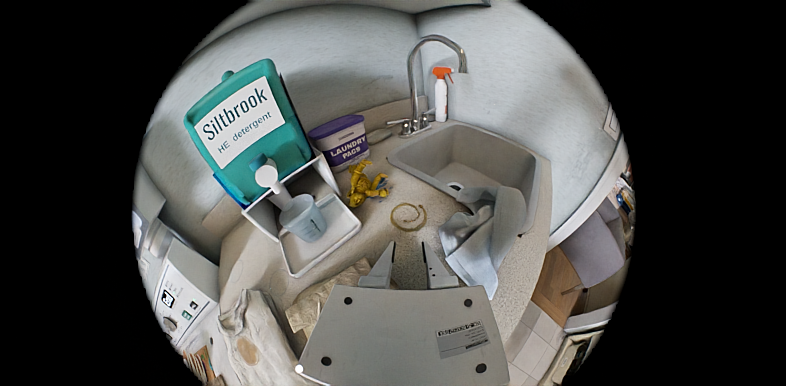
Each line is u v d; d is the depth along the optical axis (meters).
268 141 0.141
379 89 0.415
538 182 0.225
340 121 0.323
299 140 0.173
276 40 0.122
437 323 0.068
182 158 0.112
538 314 0.513
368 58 0.309
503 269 0.151
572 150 0.177
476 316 0.065
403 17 0.214
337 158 0.329
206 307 0.124
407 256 0.196
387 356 0.053
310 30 0.150
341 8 0.122
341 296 0.094
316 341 0.060
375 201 0.273
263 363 0.081
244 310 0.127
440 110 0.473
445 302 0.080
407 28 0.262
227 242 0.279
